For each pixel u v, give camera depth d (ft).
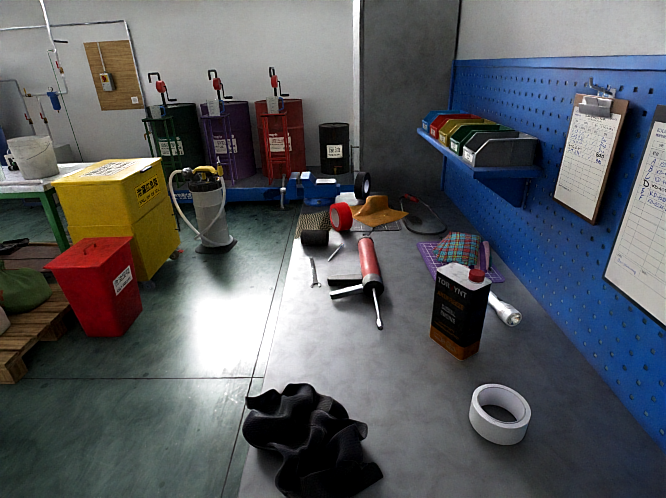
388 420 2.303
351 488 1.919
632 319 2.244
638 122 2.155
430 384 2.549
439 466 2.023
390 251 4.367
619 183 2.325
